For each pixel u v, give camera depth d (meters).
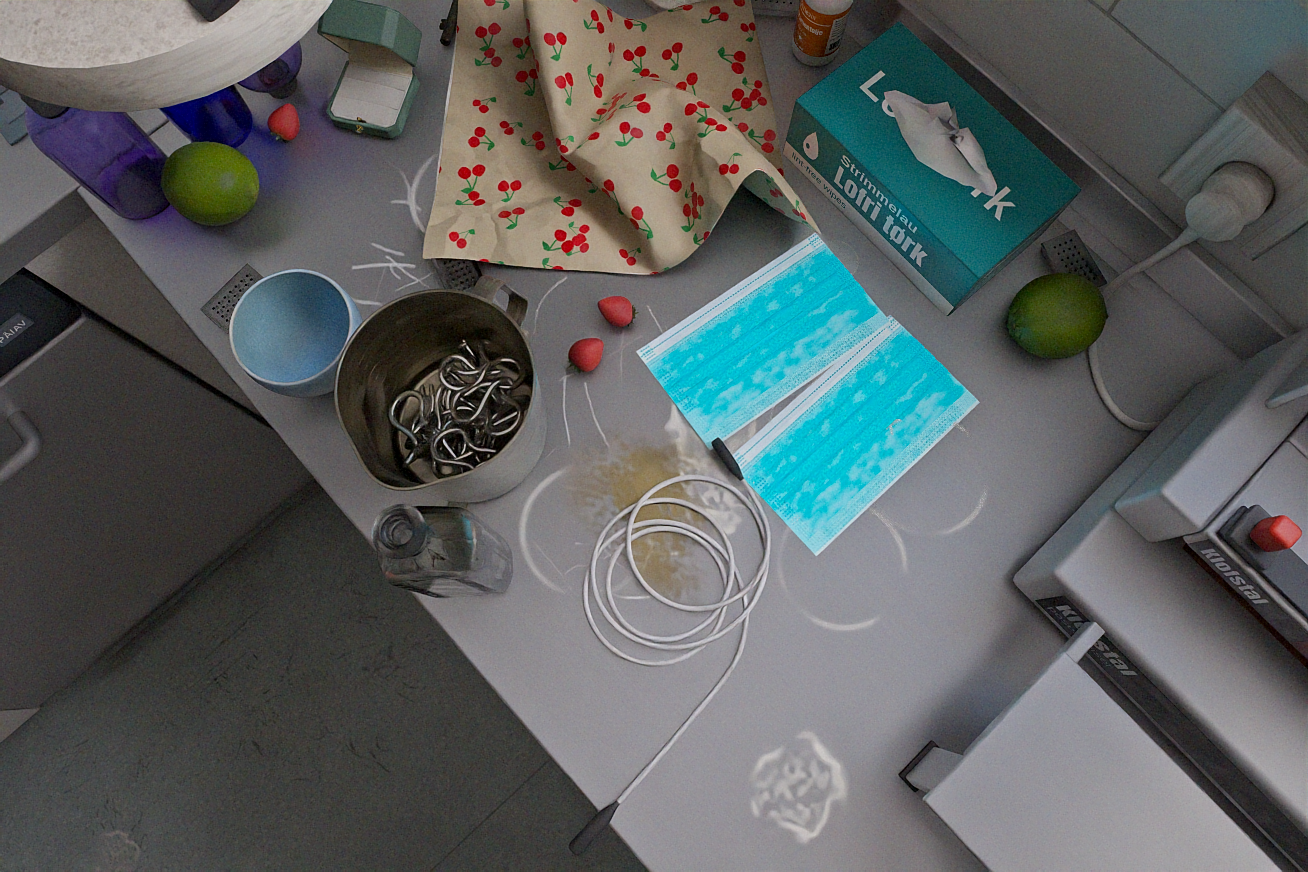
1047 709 0.528
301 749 1.445
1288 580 0.487
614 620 0.616
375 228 0.688
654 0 0.732
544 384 0.658
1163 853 0.508
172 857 1.403
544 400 0.655
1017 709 0.528
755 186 0.645
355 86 0.705
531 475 0.641
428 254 0.668
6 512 0.952
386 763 1.441
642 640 0.609
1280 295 0.611
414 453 0.588
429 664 1.480
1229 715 0.528
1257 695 0.531
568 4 0.655
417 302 0.566
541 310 0.672
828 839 0.582
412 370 0.640
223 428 1.144
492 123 0.707
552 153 0.701
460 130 0.705
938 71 0.645
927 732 0.599
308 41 0.730
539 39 0.646
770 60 0.728
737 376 0.657
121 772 1.434
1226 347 0.669
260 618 1.497
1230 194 0.516
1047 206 0.619
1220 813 0.514
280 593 1.507
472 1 0.727
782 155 0.706
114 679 1.470
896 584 0.623
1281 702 0.530
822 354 0.663
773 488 0.639
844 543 0.630
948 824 0.512
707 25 0.714
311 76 0.722
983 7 0.640
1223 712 0.528
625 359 0.663
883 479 0.641
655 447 0.647
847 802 0.588
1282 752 0.522
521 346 0.585
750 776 0.592
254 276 0.665
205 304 0.660
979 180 0.614
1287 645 0.536
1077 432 0.651
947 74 0.644
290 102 0.716
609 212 0.690
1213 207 0.520
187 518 1.251
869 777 0.592
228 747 1.445
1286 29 0.482
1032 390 0.659
